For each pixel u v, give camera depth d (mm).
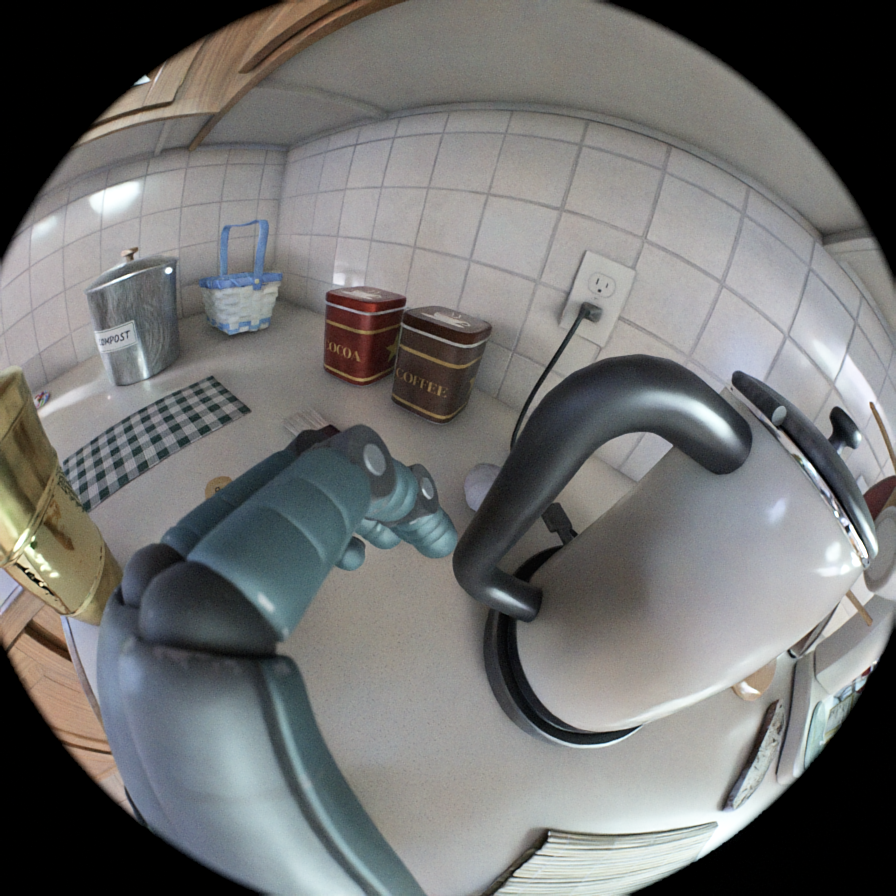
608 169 207
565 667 116
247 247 556
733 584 57
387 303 345
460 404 386
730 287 195
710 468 73
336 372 404
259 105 164
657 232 221
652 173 177
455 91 190
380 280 486
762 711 92
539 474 90
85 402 229
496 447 368
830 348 114
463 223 353
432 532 69
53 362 209
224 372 367
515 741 127
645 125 132
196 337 443
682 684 67
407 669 160
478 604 209
